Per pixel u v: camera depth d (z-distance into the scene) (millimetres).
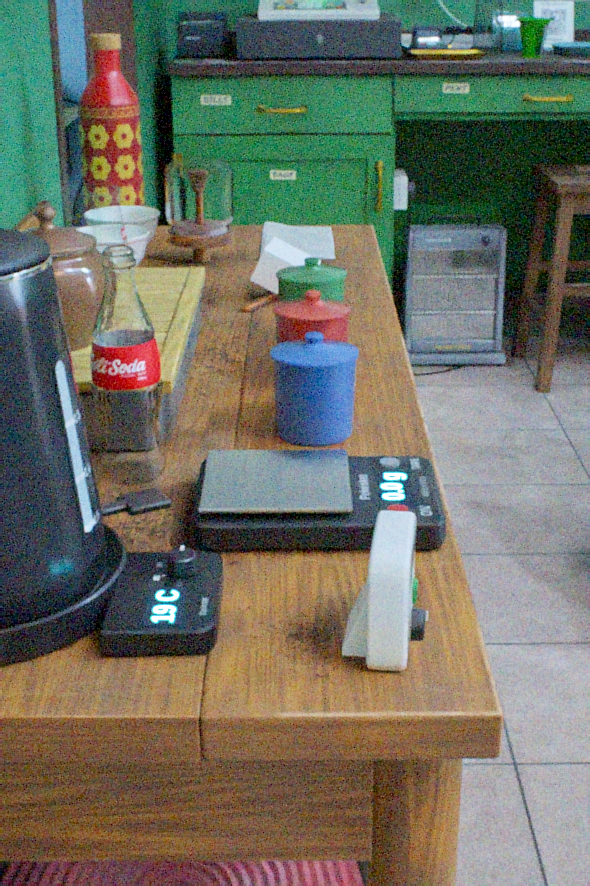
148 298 1182
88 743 650
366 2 3108
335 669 683
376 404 1082
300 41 3037
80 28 3475
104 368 884
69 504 706
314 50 3045
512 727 1893
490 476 2798
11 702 656
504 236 3413
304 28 3026
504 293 3647
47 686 670
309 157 3139
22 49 1664
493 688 666
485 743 649
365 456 914
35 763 702
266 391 1116
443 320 3525
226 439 1008
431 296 3500
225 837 721
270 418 1052
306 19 3035
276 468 873
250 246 1665
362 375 1156
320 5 3060
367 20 3019
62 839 722
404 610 662
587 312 3782
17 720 645
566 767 1798
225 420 1049
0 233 701
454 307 3488
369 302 1395
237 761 701
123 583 741
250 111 3096
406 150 3589
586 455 2910
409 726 645
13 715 645
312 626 728
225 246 1666
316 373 964
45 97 1817
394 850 709
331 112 3096
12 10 1605
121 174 1665
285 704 653
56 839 722
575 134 3570
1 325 653
